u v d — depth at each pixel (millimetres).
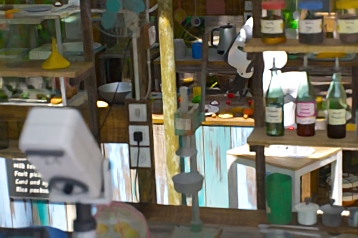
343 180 4795
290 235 3084
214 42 8682
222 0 6773
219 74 8795
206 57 3031
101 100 5204
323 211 3181
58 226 5106
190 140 3078
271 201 3222
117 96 5045
